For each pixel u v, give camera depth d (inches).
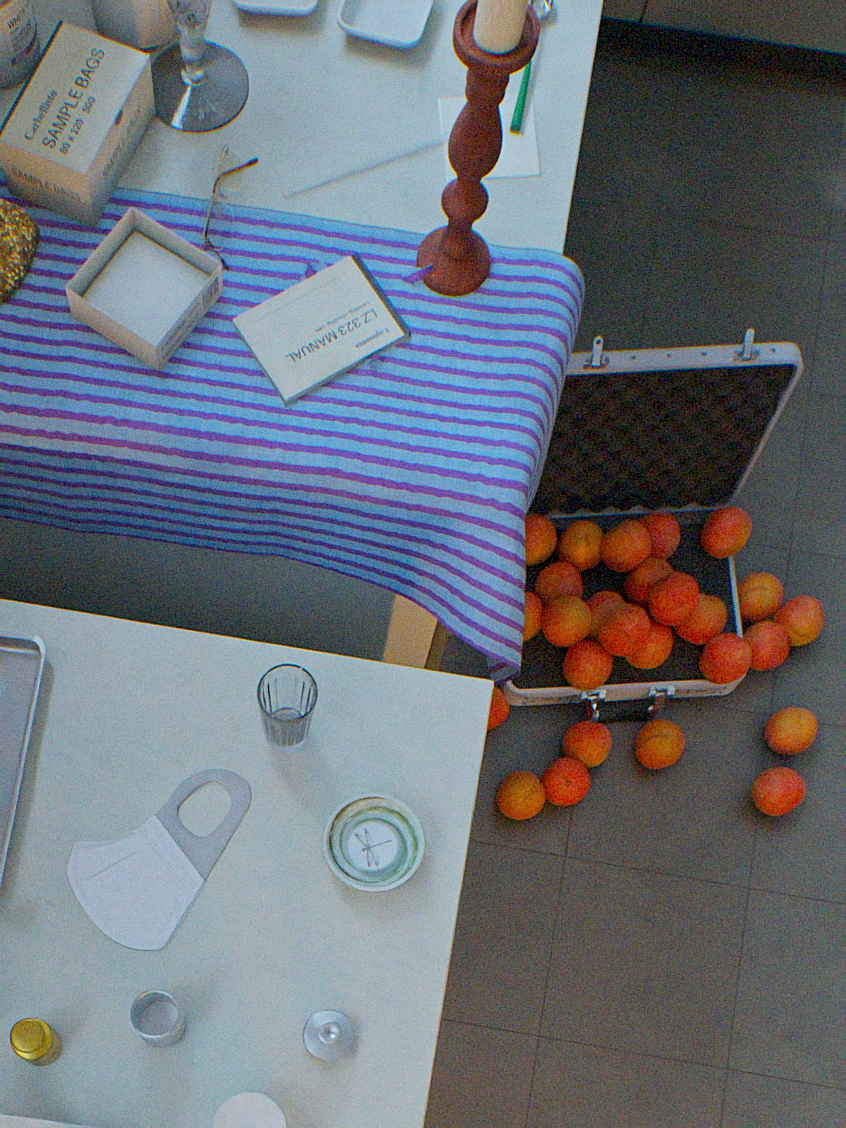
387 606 53.84
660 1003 76.65
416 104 46.04
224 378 44.14
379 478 43.81
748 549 81.42
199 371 44.22
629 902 77.67
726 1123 75.47
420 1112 40.12
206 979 40.83
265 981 40.81
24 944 41.04
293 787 41.87
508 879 77.93
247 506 46.01
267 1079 40.30
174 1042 40.30
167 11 45.20
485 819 78.56
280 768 41.97
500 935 77.37
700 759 79.14
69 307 44.69
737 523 76.03
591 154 86.13
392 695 42.37
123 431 44.03
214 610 57.05
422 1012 40.63
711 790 78.81
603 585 78.85
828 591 80.93
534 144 45.74
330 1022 39.39
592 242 85.04
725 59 86.88
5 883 41.37
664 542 76.14
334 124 45.92
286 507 45.69
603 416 71.20
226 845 41.55
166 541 49.41
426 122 45.92
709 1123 75.47
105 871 41.27
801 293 84.37
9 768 41.84
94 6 45.48
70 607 59.35
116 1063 40.40
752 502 81.94
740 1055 76.12
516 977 76.94
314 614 55.72
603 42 87.24
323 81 46.21
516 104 45.62
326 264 44.81
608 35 86.68
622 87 86.97
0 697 42.24
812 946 77.19
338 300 44.35
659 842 78.28
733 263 84.75
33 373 44.15
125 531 49.24
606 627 73.38
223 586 54.68
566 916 77.54
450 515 44.50
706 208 85.43
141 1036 39.07
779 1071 75.96
